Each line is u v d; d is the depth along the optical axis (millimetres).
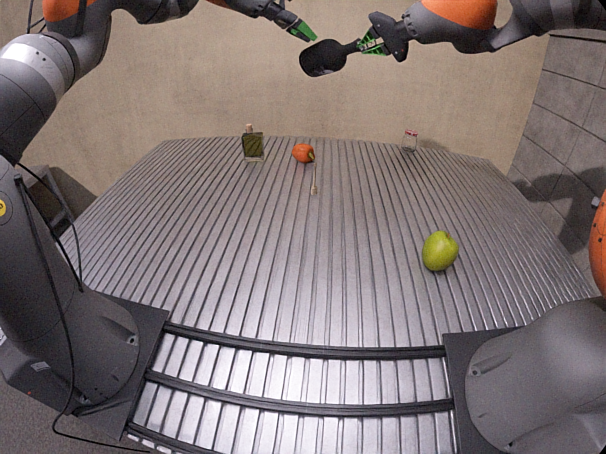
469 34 329
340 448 311
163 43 1046
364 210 782
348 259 621
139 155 1539
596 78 480
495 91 998
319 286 562
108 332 341
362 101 1198
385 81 1108
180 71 1159
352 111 1242
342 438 319
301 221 733
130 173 1017
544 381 195
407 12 392
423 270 587
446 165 1043
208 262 631
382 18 437
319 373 410
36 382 225
